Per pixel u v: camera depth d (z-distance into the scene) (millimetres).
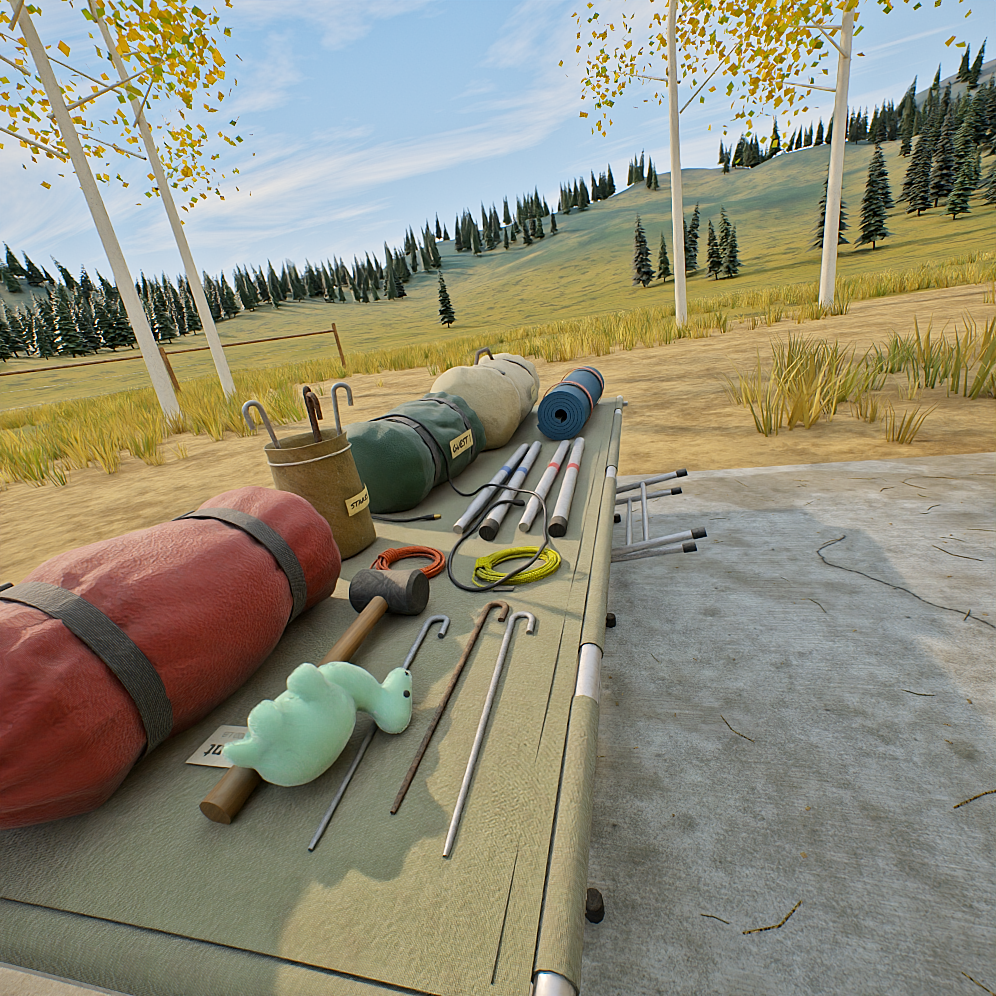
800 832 727
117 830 420
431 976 292
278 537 610
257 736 392
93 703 407
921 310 6495
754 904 654
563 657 531
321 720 411
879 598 1191
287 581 600
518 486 1044
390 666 567
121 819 430
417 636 601
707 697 982
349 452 852
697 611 1244
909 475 1817
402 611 641
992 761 789
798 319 7334
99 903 365
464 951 300
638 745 901
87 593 451
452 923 314
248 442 4822
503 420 1373
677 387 4141
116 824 426
